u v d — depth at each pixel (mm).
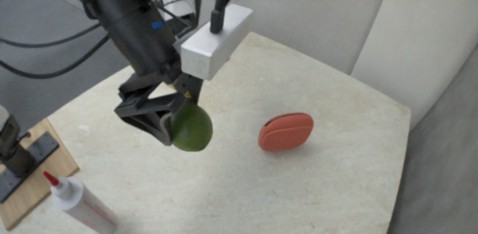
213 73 163
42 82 1752
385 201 426
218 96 605
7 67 177
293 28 1214
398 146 534
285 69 716
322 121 574
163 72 196
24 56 2044
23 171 362
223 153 486
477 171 308
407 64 688
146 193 407
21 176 360
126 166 441
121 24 182
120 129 504
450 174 403
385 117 606
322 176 464
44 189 364
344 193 438
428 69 644
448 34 538
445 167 439
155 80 199
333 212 409
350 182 456
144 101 218
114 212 372
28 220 323
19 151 349
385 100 661
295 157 493
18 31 2507
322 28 1110
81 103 549
